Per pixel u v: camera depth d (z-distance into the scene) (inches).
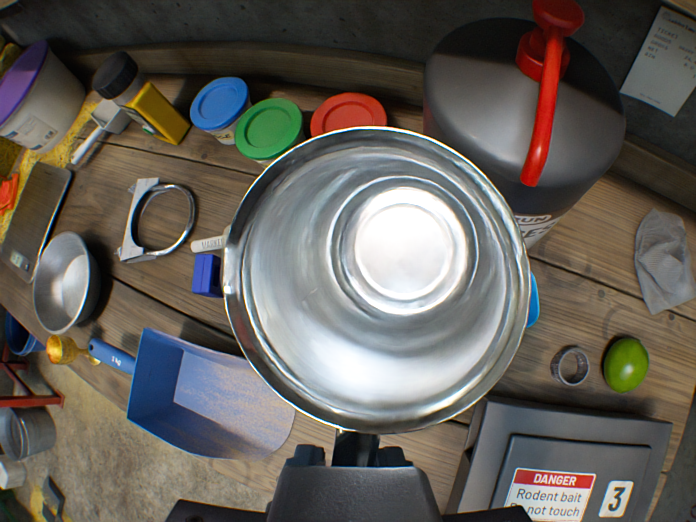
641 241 17.30
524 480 13.15
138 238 21.69
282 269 5.80
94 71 26.06
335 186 6.79
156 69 24.19
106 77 15.50
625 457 12.60
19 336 53.52
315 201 6.48
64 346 17.21
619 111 8.33
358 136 3.87
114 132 23.14
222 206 21.28
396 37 16.76
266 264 5.11
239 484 50.39
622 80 12.99
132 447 53.59
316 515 2.25
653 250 16.35
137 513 51.07
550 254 18.32
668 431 12.73
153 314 20.58
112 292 21.34
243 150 18.45
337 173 5.82
